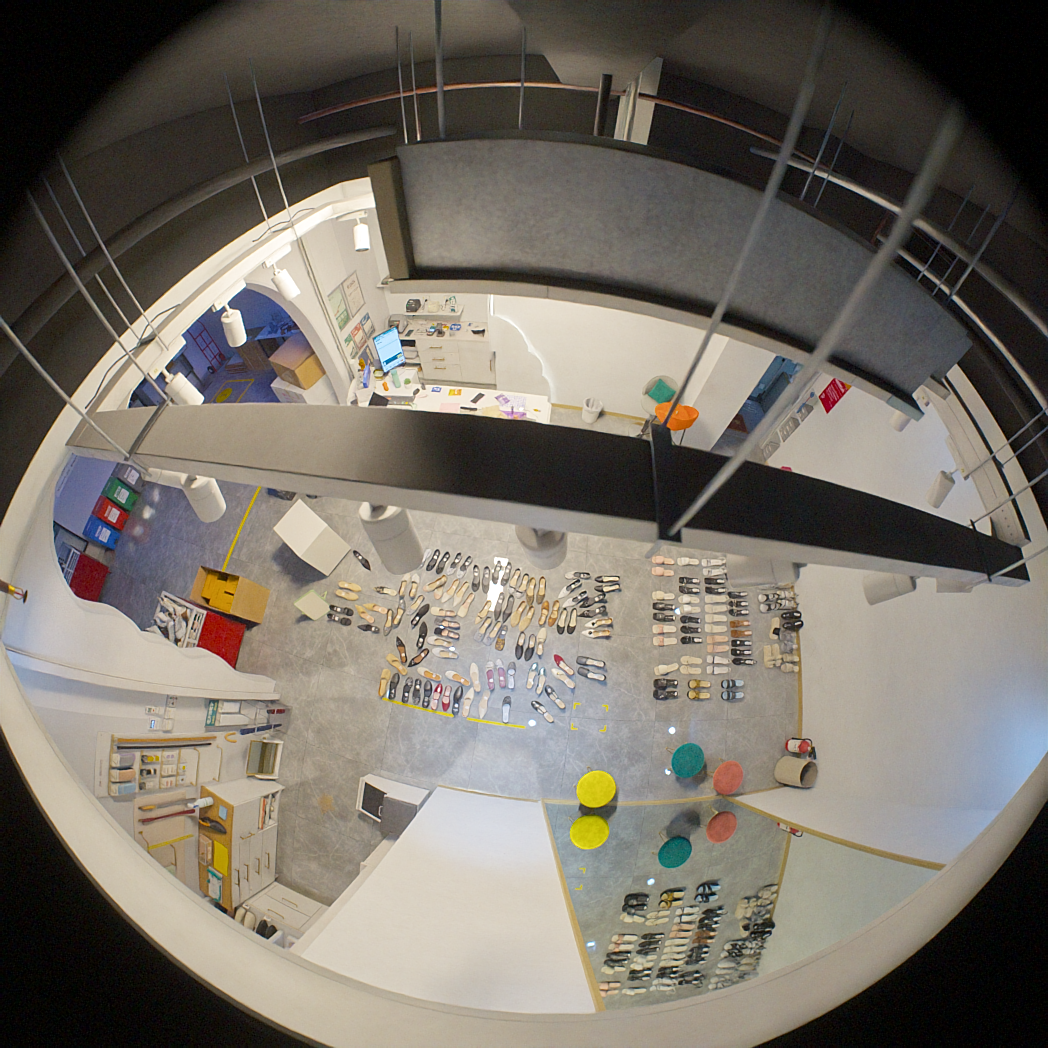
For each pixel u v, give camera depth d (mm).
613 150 307
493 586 3196
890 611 1823
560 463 390
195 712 1547
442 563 3270
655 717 2656
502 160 340
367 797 2040
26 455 383
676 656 2925
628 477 386
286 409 423
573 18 191
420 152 325
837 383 2662
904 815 842
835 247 322
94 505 2672
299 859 1745
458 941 596
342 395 3463
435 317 3938
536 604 3134
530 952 576
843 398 2591
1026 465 604
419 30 460
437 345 3867
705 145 1274
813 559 385
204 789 1381
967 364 971
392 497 390
